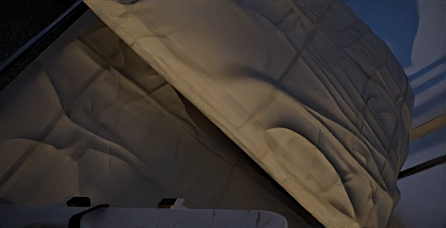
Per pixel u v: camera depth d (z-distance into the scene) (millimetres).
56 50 634
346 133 710
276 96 668
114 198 589
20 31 1444
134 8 627
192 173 675
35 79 595
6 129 544
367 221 707
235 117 667
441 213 1658
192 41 639
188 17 641
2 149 533
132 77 687
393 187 755
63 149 578
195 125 717
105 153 608
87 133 606
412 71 1304
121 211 237
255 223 219
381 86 817
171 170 656
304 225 759
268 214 230
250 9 700
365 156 718
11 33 1424
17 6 1476
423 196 1632
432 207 1654
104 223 220
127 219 226
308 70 715
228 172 715
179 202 282
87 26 678
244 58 662
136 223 220
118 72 677
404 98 867
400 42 1256
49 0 1557
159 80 715
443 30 1189
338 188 692
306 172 683
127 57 698
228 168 718
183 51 639
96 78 650
